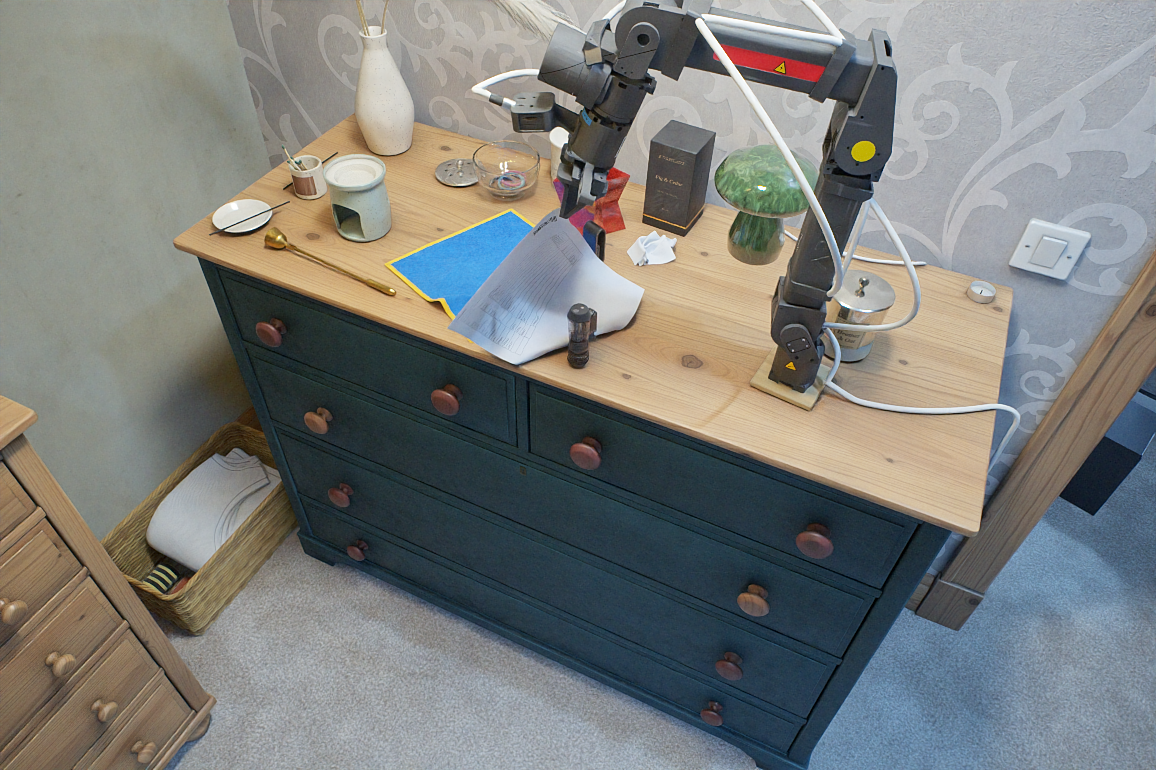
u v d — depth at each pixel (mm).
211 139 1727
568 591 1539
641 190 1459
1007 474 1557
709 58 813
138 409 1788
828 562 1150
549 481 1323
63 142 1429
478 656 1814
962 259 1326
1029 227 1237
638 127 1426
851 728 1730
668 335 1190
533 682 1777
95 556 1226
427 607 1894
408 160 1504
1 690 1147
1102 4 1026
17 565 1102
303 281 1249
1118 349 1290
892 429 1075
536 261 1099
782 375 1097
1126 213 1173
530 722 1716
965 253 1317
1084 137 1133
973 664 1840
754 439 1055
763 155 1213
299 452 1649
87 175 1492
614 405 1099
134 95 1526
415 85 1577
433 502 1541
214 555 1745
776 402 1102
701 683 1549
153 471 1892
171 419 1890
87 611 1247
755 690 1477
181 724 1574
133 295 1675
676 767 1662
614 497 1279
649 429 1135
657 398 1100
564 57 839
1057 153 1161
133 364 1734
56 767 1297
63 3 1349
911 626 1901
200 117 1682
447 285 1250
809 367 1075
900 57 1168
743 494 1134
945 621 1888
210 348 1930
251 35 1675
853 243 916
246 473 1972
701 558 1279
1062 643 1883
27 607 1104
